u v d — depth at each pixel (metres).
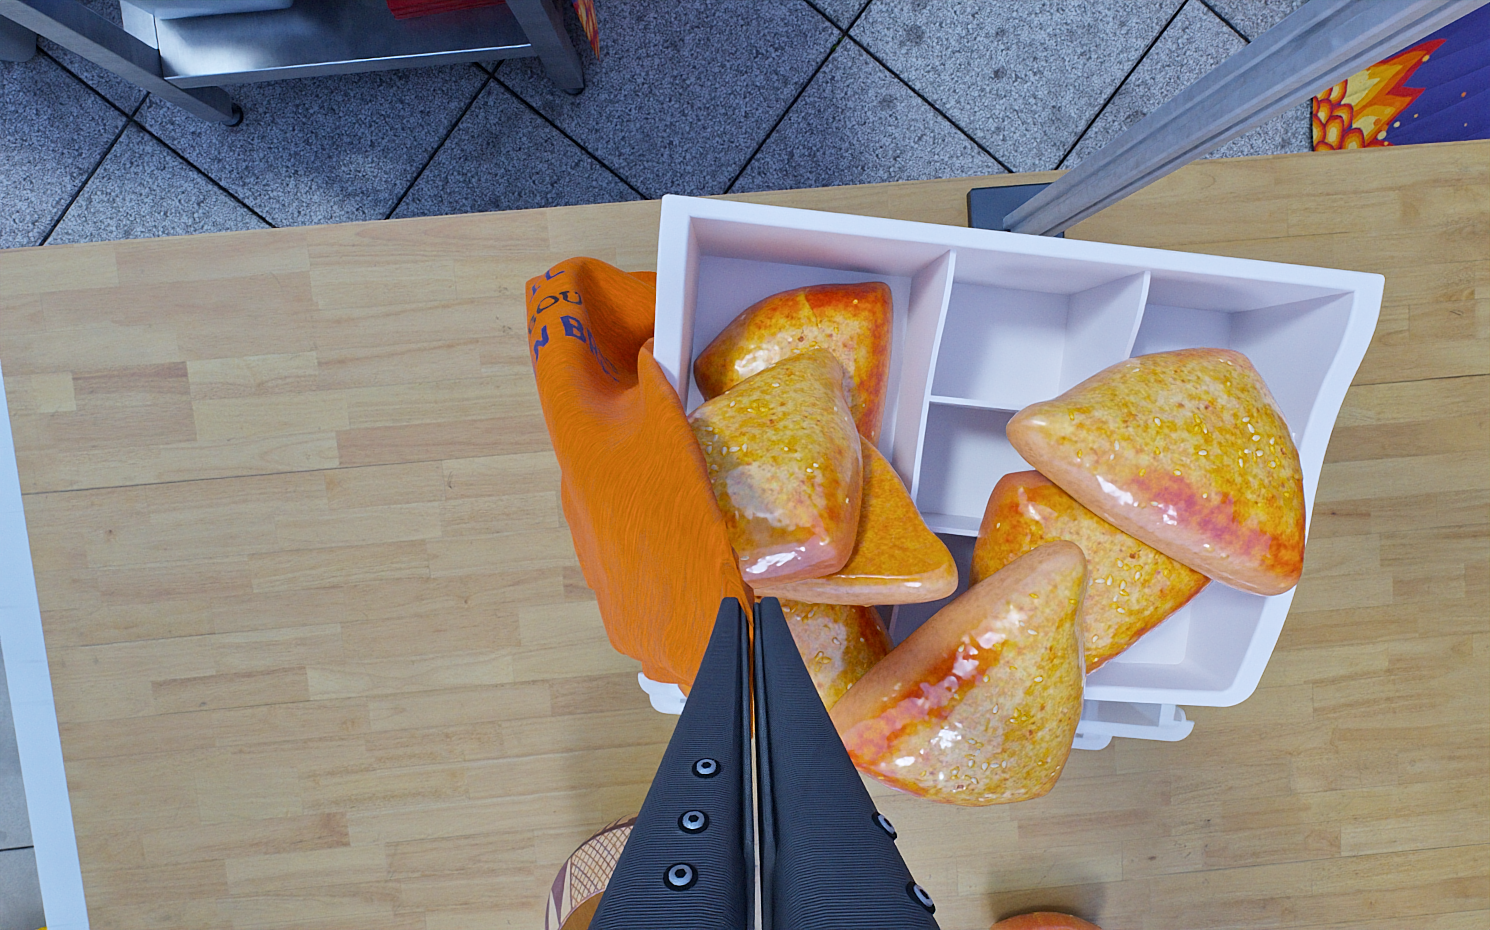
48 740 0.536
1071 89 1.282
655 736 0.547
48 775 0.538
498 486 0.529
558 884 0.467
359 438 0.524
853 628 0.281
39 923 1.341
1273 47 0.253
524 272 0.518
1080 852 0.564
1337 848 0.570
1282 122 1.298
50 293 0.510
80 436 0.518
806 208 0.521
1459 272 0.538
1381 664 0.560
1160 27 1.279
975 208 0.512
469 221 0.514
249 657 0.533
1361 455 0.547
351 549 0.529
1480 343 0.543
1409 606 0.557
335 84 1.246
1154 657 0.341
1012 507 0.268
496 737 0.543
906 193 0.522
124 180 1.247
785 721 0.107
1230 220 0.530
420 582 0.533
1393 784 0.567
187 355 0.516
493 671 0.539
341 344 0.518
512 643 0.538
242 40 1.065
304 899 0.548
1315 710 0.561
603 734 0.546
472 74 1.251
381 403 0.522
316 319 0.516
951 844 0.560
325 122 1.250
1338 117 1.217
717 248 0.303
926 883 0.562
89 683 0.531
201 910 0.547
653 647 0.199
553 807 0.549
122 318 0.512
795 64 1.266
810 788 0.095
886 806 0.556
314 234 0.512
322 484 0.525
